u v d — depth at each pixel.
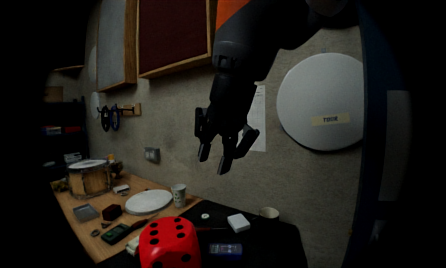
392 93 0.359
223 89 0.252
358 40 0.511
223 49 0.233
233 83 0.247
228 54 0.230
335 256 0.611
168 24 0.867
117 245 0.562
